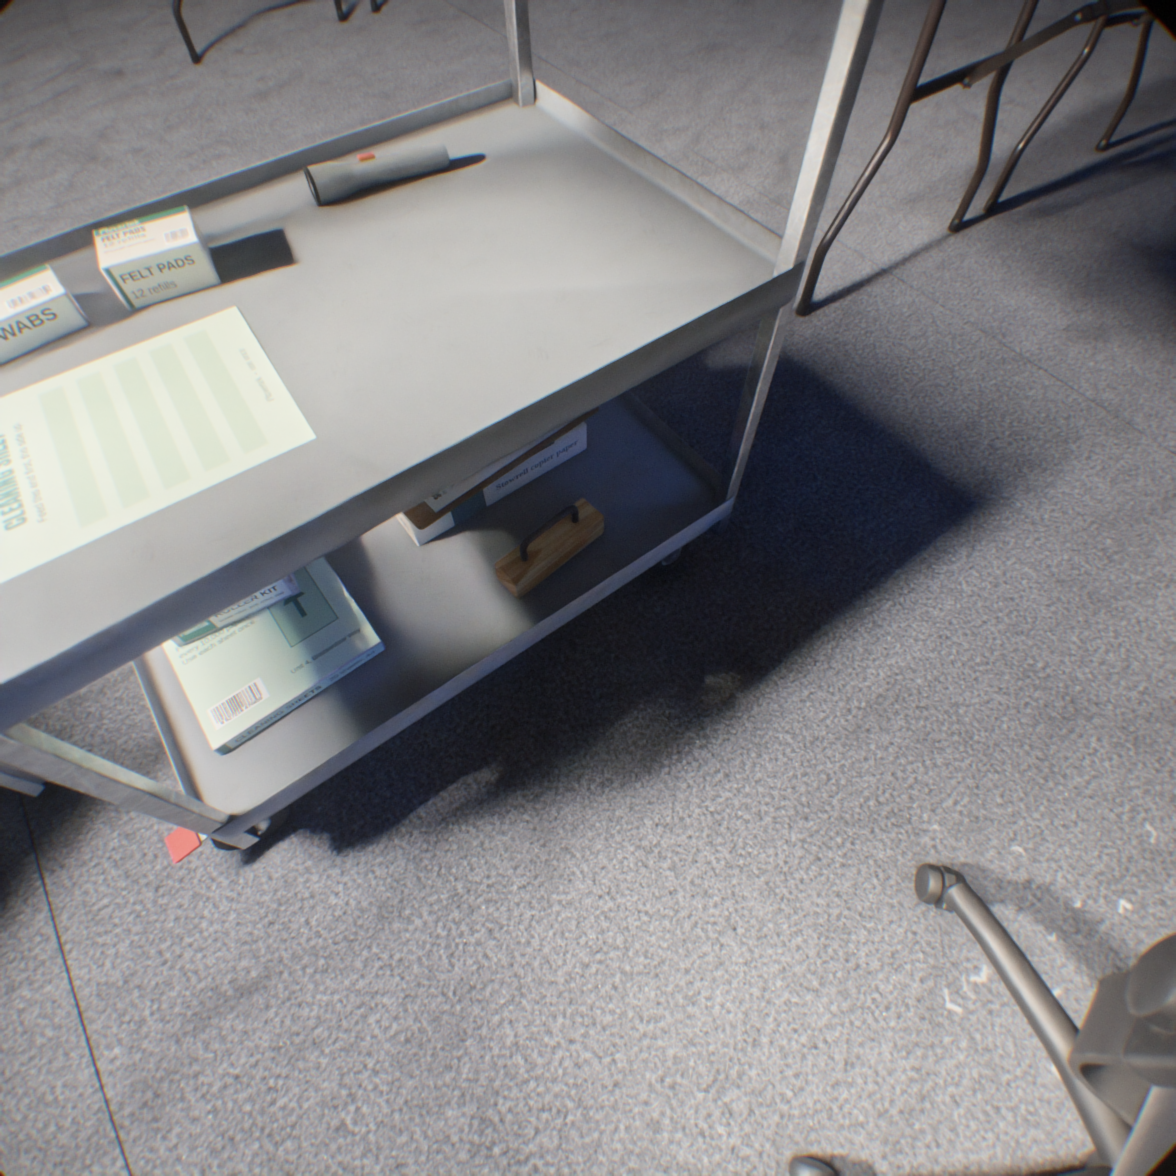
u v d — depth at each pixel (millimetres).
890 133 1189
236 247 670
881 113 1933
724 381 1345
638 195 710
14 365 582
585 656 1030
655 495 940
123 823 907
